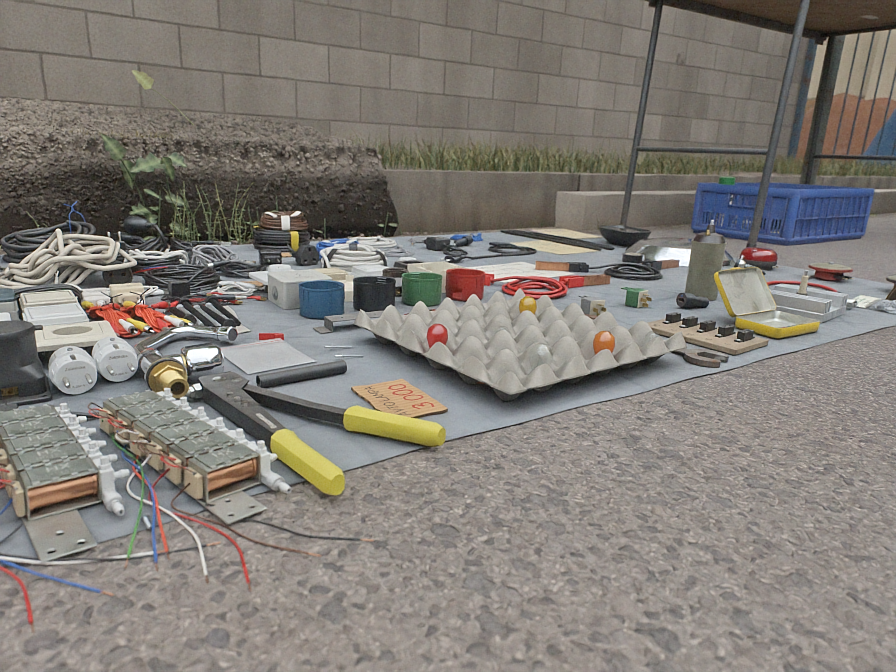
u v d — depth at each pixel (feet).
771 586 1.322
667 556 1.403
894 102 25.164
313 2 11.730
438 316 2.801
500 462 1.790
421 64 13.244
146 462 1.681
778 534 1.506
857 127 25.760
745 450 1.931
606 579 1.319
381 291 3.276
